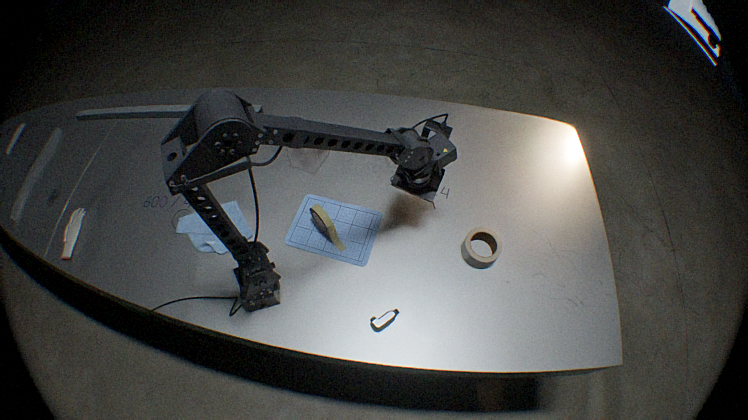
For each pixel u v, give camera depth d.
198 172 0.389
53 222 0.913
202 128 0.363
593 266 0.866
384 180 1.030
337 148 0.538
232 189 1.006
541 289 0.833
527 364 0.721
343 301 0.820
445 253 0.896
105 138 1.165
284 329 0.774
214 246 0.879
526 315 0.794
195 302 0.799
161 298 0.796
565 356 0.724
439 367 0.728
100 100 1.338
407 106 1.225
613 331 0.749
